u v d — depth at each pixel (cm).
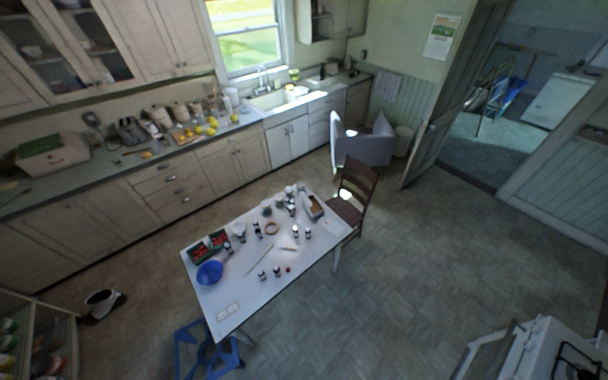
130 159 186.2
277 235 149.1
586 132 177.6
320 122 303.8
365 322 176.1
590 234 214.8
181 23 174.1
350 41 327.5
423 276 201.4
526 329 111.2
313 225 154.5
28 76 139.7
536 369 90.3
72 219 175.0
